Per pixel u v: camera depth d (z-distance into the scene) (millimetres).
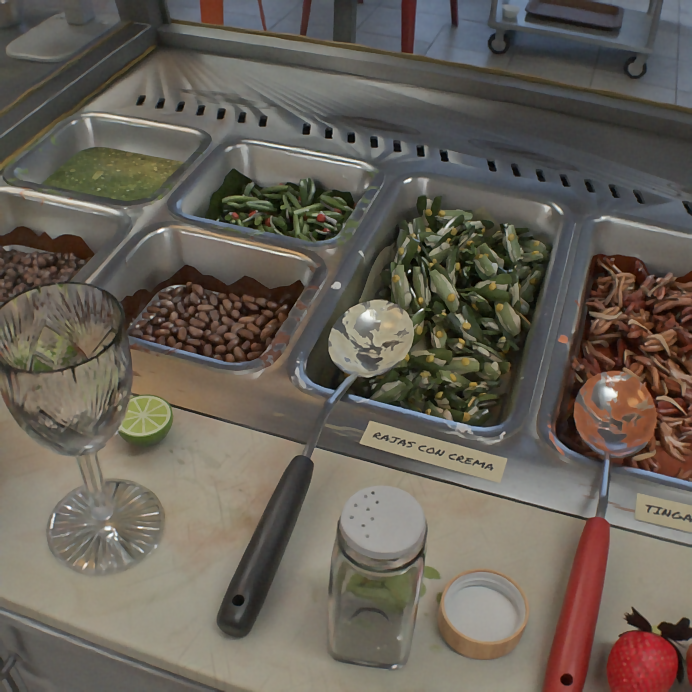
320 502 535
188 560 500
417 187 826
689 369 714
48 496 530
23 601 473
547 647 464
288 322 657
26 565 491
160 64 1010
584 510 535
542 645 464
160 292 768
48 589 480
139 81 973
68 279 771
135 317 738
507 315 721
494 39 3310
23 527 511
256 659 454
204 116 910
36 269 777
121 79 977
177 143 889
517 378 648
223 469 552
